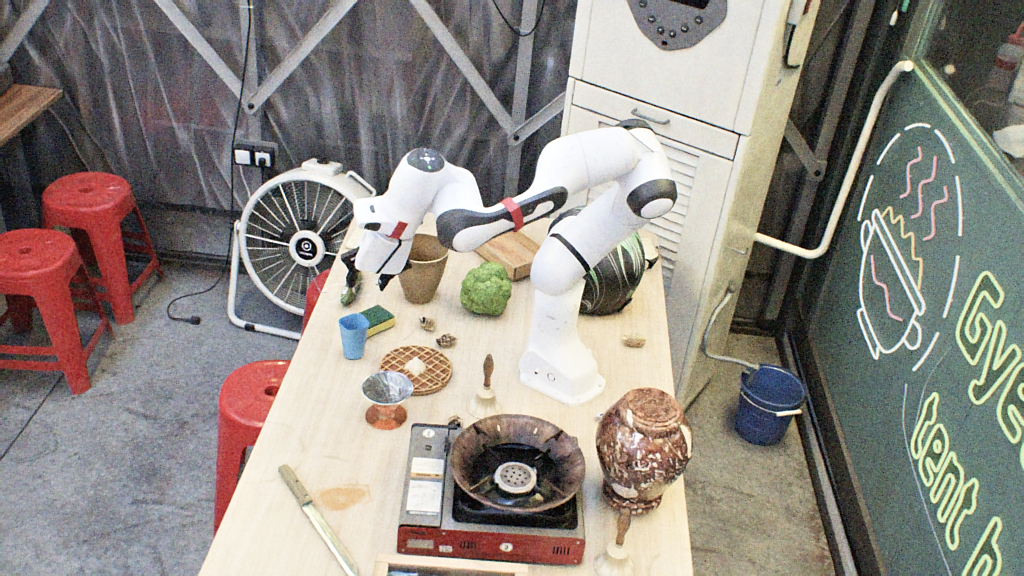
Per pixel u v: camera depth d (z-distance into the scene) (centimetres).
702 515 301.5
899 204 277.5
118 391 322.6
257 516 188.2
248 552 180.7
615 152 181.0
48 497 282.0
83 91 507.8
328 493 194.9
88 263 380.5
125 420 311.5
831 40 497.6
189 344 346.7
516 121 340.6
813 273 352.8
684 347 313.5
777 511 306.1
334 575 178.3
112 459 296.9
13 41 334.9
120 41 490.5
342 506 192.4
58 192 337.8
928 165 260.3
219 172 454.8
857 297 303.1
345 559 180.3
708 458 323.4
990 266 218.9
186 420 314.3
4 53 337.7
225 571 176.7
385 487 197.8
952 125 245.3
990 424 210.4
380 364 228.0
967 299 228.2
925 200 259.5
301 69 492.2
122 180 348.9
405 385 213.7
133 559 266.7
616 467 187.5
